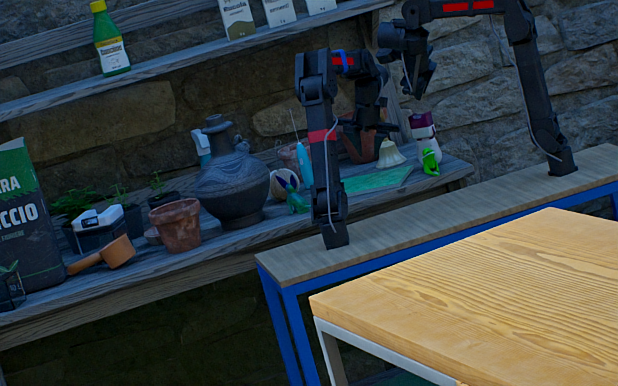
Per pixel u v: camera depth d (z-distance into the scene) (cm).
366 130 458.5
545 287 289.3
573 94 518.4
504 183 444.5
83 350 497.1
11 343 437.8
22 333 438.0
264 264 430.7
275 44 497.0
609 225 314.1
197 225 446.1
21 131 484.8
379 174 466.2
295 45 497.7
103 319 497.1
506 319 278.8
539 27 512.6
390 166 475.9
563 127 518.3
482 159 515.2
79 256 473.1
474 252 320.6
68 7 482.2
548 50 514.0
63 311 439.4
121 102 489.4
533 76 431.6
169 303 500.4
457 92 510.7
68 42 478.9
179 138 494.3
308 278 412.6
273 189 468.4
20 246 443.5
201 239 453.8
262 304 507.2
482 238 328.2
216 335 505.6
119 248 444.4
